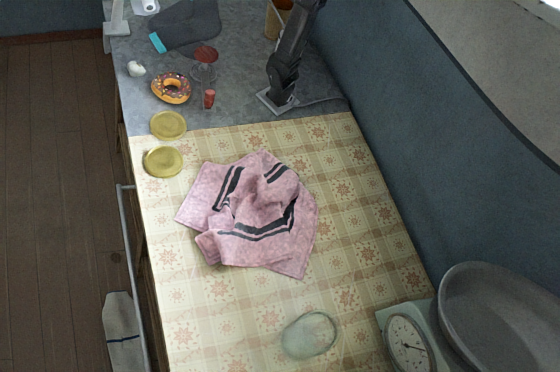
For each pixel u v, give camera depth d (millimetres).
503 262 711
